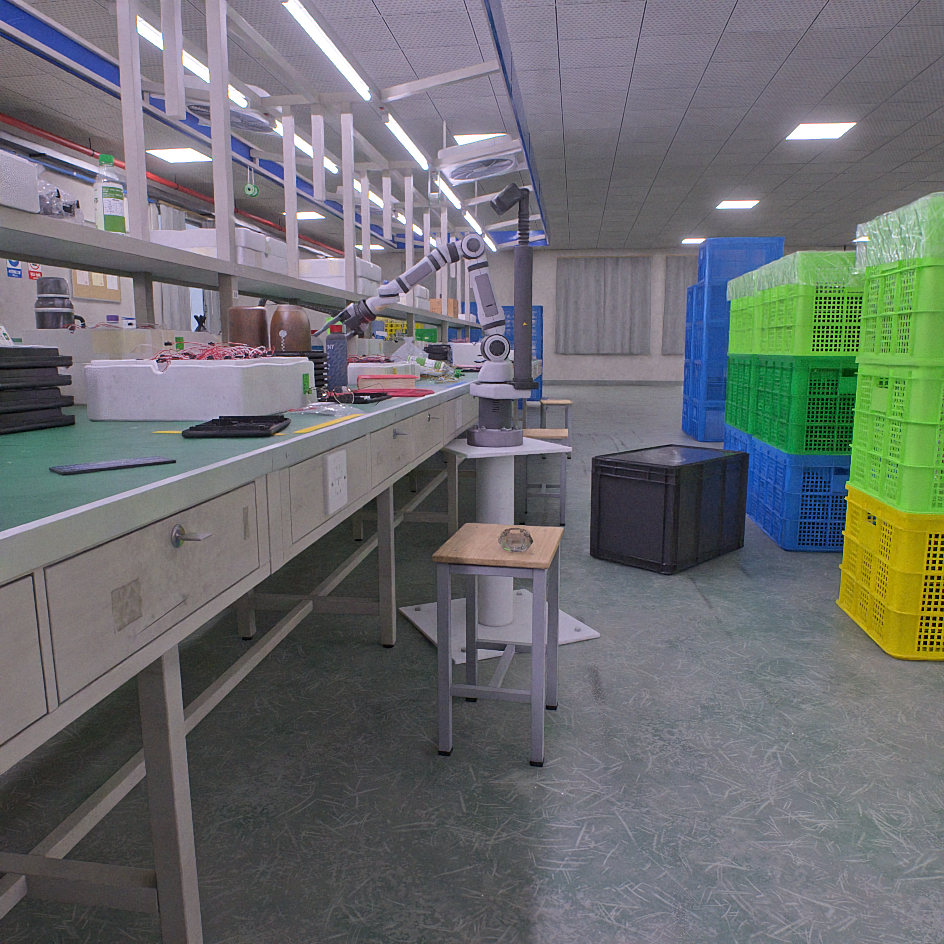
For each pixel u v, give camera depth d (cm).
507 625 235.2
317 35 236.9
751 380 389.6
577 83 650.9
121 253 171.6
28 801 144.6
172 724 97.7
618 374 1785.7
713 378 694.7
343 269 329.9
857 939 109.8
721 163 933.1
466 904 118.1
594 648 220.4
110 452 86.4
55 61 273.0
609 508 307.4
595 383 1795.6
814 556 316.4
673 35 547.7
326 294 285.6
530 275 213.4
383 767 157.7
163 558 66.0
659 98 689.5
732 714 179.8
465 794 148.0
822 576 288.5
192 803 144.7
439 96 684.7
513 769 156.8
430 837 134.7
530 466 561.5
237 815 141.0
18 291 746.9
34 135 761.7
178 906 101.4
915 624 207.9
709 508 305.4
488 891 121.0
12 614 47.9
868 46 563.0
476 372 371.6
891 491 214.7
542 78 638.8
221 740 168.4
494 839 134.1
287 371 143.3
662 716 179.2
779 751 162.9
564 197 1149.4
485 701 187.4
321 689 194.2
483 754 162.7
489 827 137.6
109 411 124.9
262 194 1115.8
